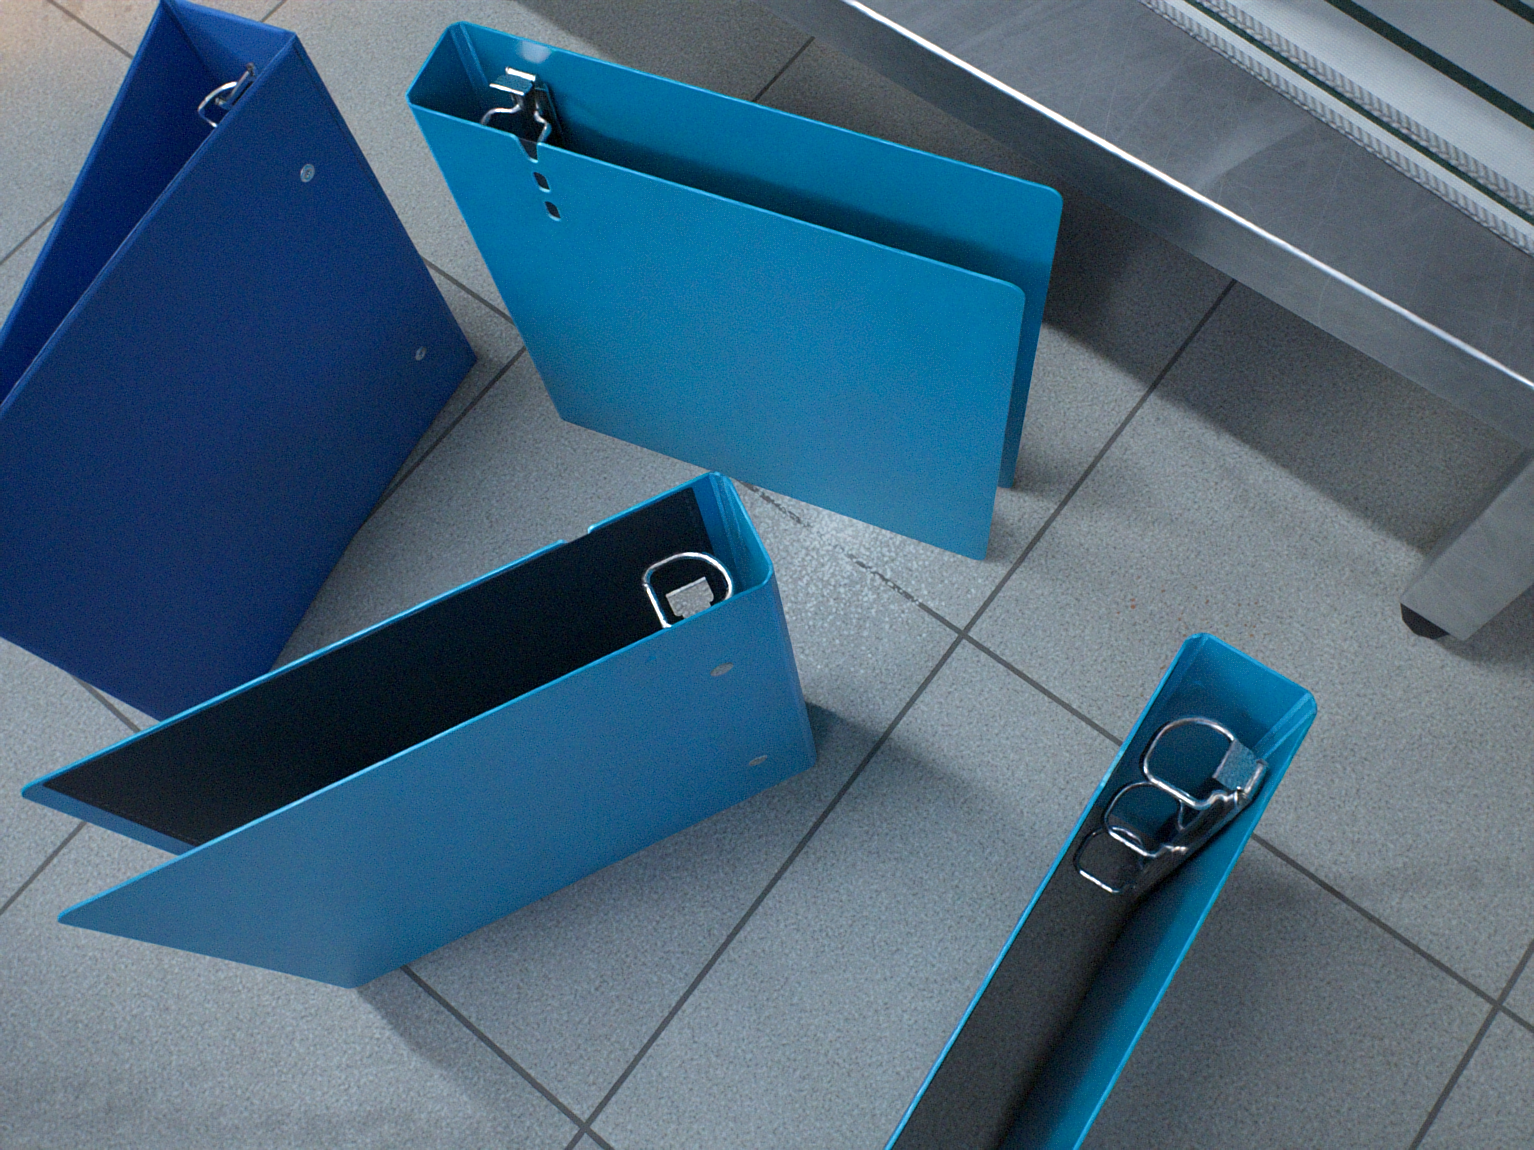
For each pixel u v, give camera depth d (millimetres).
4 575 603
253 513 754
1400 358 614
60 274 607
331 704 559
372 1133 736
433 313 828
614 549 552
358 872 597
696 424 805
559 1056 744
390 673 559
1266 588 812
